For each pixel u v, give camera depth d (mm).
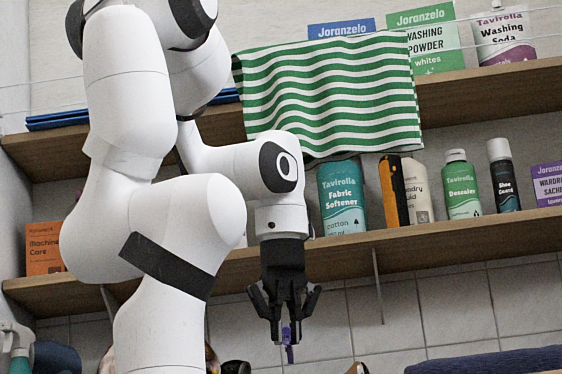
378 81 2155
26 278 2361
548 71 2417
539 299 2455
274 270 1969
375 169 2607
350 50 2192
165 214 1441
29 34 2839
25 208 2605
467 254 2443
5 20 2649
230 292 2522
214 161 1928
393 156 2401
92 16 1539
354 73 2170
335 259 2387
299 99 2146
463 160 2487
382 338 2463
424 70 2510
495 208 2542
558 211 2283
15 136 2481
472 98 2499
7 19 2666
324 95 2147
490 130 2610
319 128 2137
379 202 2578
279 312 1956
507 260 2493
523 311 2450
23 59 2753
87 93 1526
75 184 2679
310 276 2474
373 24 2579
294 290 1970
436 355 2437
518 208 2401
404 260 2438
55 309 2509
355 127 2120
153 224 1446
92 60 1515
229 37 2772
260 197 1927
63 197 2670
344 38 2198
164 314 1412
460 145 2605
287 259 1956
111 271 1492
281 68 2173
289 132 2012
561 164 2418
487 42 2539
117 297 2475
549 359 1840
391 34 2191
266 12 2785
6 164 2510
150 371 1386
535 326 2435
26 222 2598
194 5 1583
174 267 1423
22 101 2697
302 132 2110
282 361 2470
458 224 2297
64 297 2440
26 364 2197
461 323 2456
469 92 2471
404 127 2105
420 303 2481
